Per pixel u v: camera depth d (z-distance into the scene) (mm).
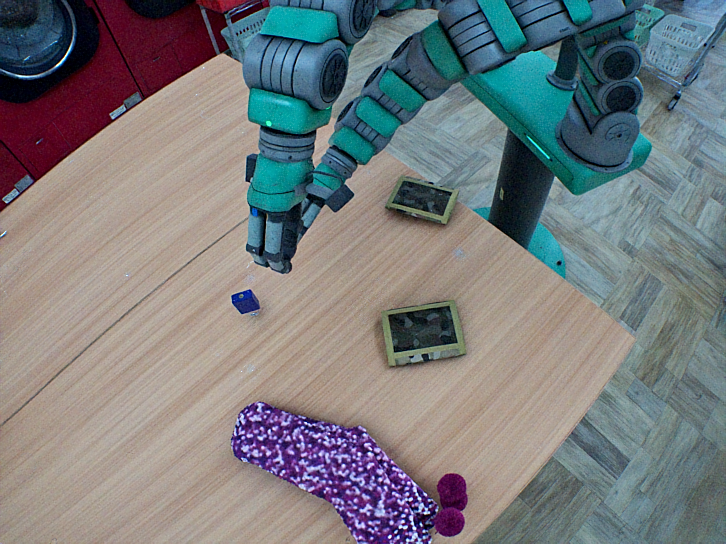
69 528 578
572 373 652
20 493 614
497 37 430
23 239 975
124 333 781
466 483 585
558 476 1219
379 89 618
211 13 2351
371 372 695
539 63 976
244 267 832
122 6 1916
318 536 564
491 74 958
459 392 661
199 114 1135
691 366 1328
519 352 683
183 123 1123
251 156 450
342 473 558
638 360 1380
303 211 732
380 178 918
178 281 833
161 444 657
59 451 655
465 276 770
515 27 412
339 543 556
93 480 624
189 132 1094
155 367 736
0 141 1873
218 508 595
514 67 970
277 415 614
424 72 542
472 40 446
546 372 659
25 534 576
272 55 352
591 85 666
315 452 578
